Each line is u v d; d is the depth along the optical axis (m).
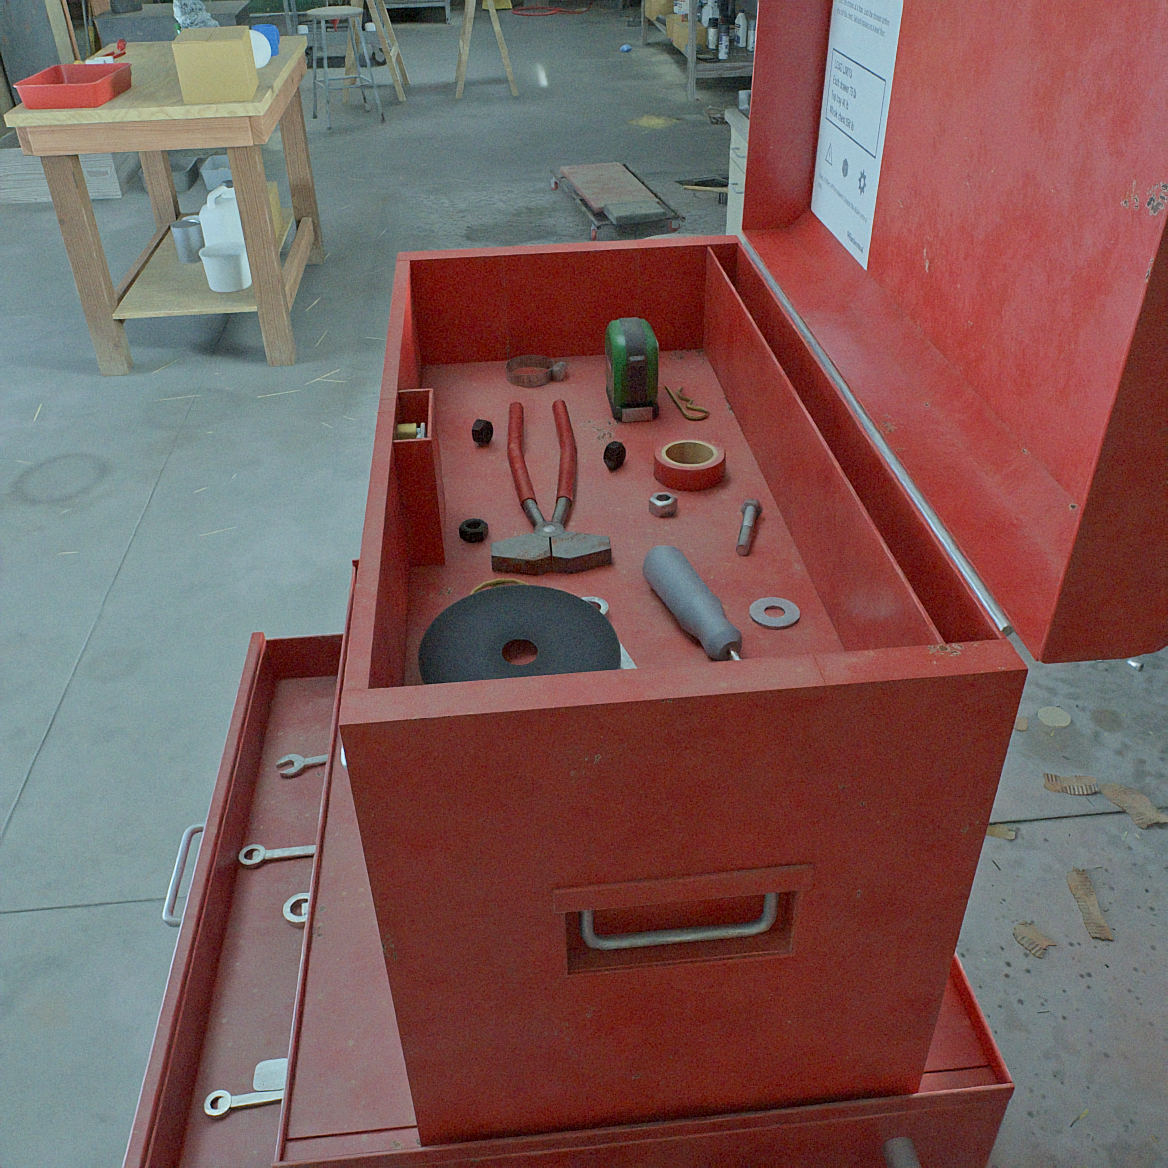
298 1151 0.704
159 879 2.002
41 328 4.205
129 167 5.805
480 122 6.851
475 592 0.744
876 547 0.629
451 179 5.791
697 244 1.044
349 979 0.808
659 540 0.815
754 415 0.903
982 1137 0.745
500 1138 0.694
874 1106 0.709
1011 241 0.659
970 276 0.717
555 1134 0.695
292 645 1.252
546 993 0.627
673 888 0.583
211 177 5.690
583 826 0.554
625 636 0.722
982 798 0.572
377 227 5.144
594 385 1.037
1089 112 0.567
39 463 3.315
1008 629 0.549
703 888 0.585
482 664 0.685
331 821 0.936
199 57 3.281
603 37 9.333
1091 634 0.516
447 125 6.803
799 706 0.524
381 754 0.515
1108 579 0.499
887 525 0.693
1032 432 0.647
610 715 0.515
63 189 3.469
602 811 0.550
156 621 2.647
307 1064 0.754
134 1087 1.672
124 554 2.900
